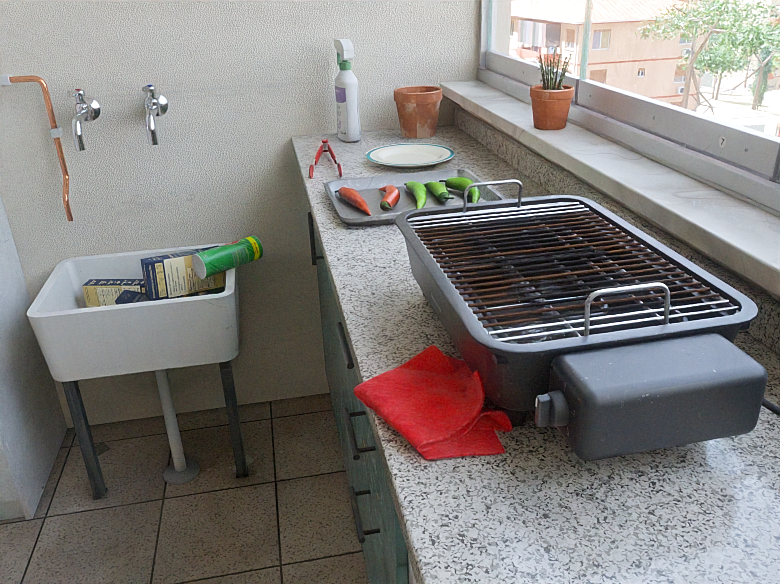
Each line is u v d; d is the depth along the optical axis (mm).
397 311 905
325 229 1201
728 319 629
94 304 1884
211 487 1866
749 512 558
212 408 2206
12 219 1840
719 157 989
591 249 804
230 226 1967
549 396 573
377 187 1416
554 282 724
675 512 561
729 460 617
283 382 2218
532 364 607
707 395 558
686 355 586
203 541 1689
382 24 1819
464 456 633
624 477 601
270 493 1837
